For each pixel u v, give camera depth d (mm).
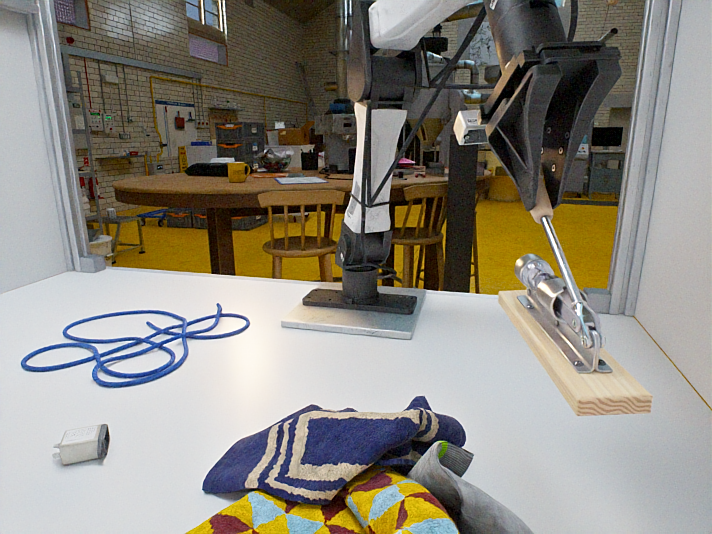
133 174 8199
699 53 610
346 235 775
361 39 616
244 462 429
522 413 526
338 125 2645
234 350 687
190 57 9553
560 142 397
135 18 7972
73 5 7038
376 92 636
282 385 590
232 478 407
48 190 1036
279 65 13696
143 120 8349
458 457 367
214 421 515
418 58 648
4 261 946
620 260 786
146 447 471
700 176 591
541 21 377
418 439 439
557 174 404
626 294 805
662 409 530
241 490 413
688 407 532
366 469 412
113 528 372
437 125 8339
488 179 2733
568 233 5935
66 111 1022
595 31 13187
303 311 803
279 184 2147
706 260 563
